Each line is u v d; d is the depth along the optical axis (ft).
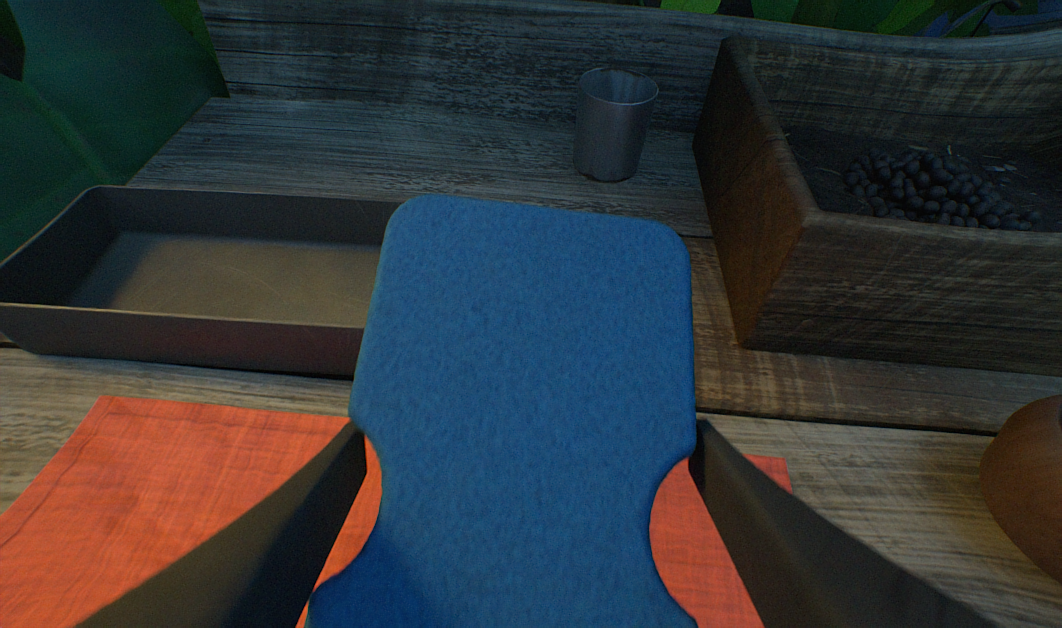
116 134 1.644
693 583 0.815
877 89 1.440
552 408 0.370
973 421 1.036
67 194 1.574
